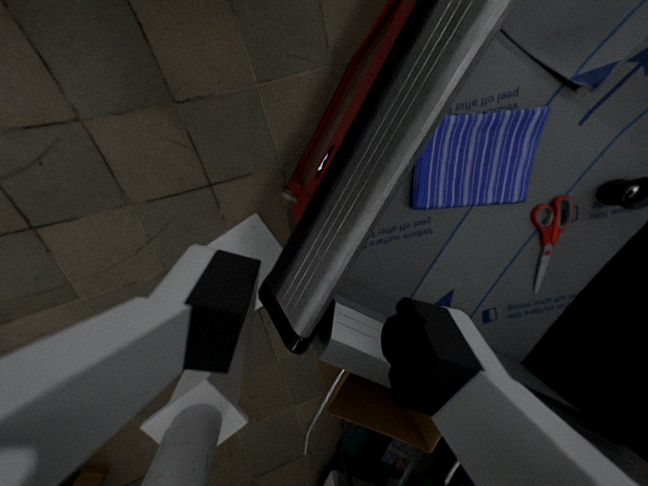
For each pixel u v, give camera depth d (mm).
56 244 1135
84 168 1081
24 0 957
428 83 282
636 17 469
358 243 296
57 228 1121
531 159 510
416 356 55
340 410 558
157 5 996
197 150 1120
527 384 521
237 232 1219
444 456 1075
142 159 1100
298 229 376
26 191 1077
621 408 517
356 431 1403
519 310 614
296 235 376
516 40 462
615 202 540
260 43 1064
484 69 468
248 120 1121
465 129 475
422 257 543
